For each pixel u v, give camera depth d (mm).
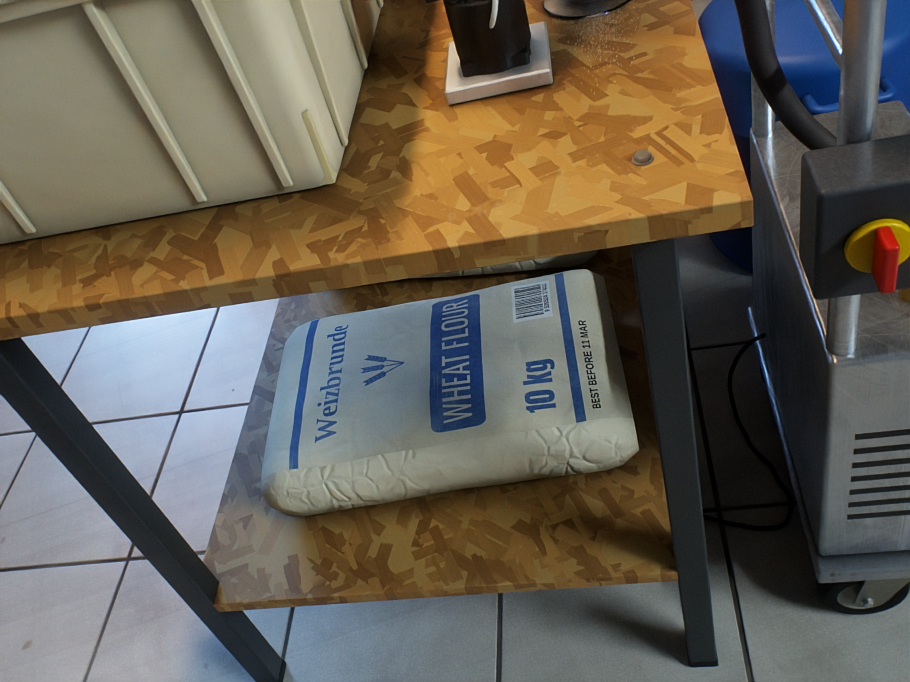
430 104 714
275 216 653
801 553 1122
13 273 690
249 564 1057
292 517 1092
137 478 1518
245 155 642
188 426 1579
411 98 729
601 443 971
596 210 562
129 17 570
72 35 582
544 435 981
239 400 1593
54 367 1806
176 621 1289
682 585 928
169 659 1246
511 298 1135
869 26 553
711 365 1376
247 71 593
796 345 909
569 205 573
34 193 679
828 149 610
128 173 660
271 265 610
